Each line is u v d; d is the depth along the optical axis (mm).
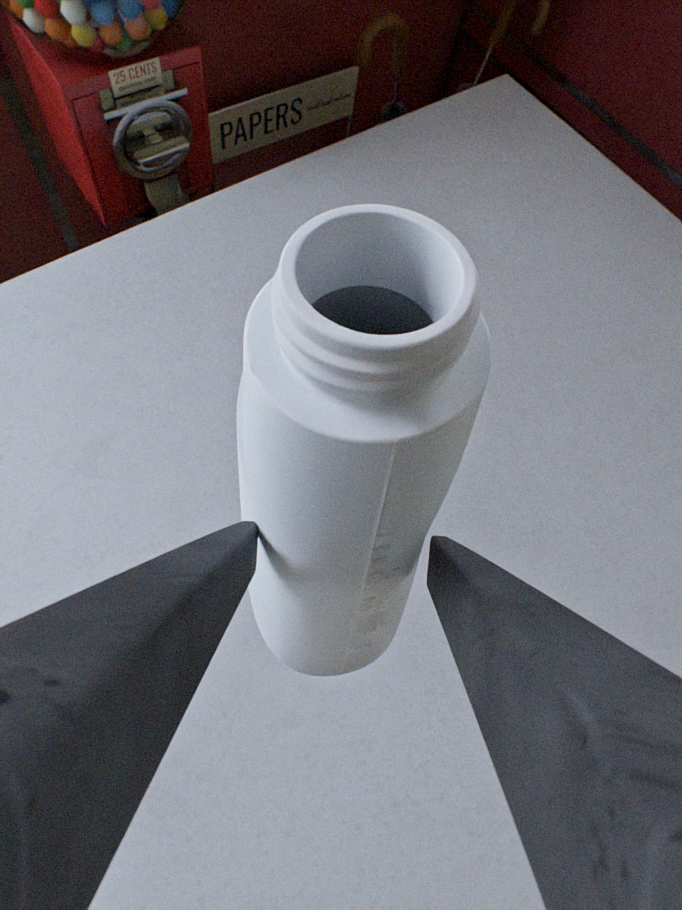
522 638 67
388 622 162
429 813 441
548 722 54
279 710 460
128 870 404
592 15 959
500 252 701
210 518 519
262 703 460
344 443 74
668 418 626
